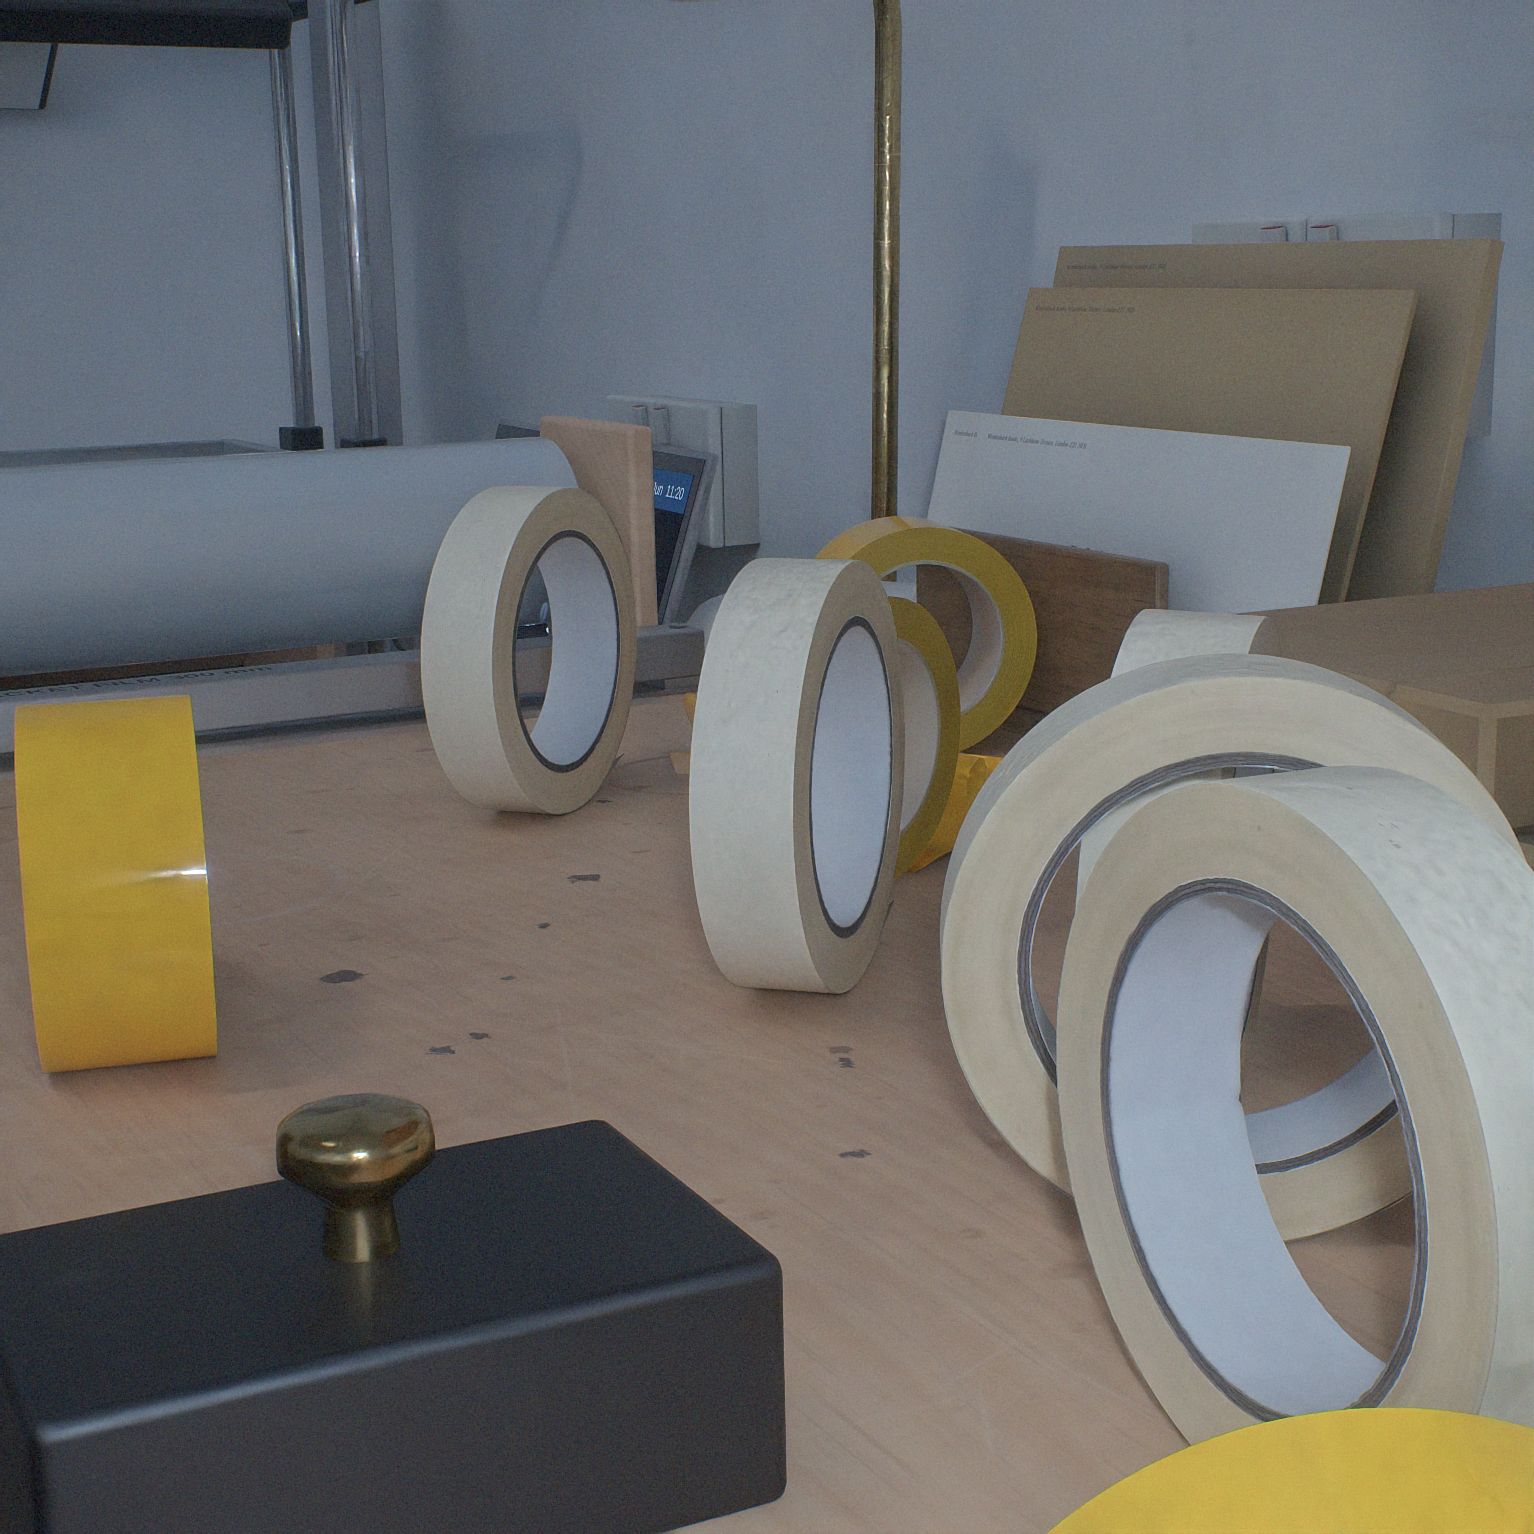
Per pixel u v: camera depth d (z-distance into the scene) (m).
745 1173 0.494
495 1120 0.527
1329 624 0.729
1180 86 1.074
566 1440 0.344
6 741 0.894
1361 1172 0.449
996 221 1.210
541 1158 0.396
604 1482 0.349
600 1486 0.348
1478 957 0.313
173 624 0.975
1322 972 0.621
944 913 0.449
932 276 1.268
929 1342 0.417
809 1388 0.401
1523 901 0.322
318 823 0.804
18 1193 0.492
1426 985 0.310
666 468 1.264
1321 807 0.334
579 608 0.840
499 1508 0.341
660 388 1.566
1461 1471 0.200
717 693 0.562
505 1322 0.338
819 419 1.390
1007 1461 0.376
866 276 1.326
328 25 1.661
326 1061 0.567
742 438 1.453
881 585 0.624
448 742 0.769
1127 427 0.902
